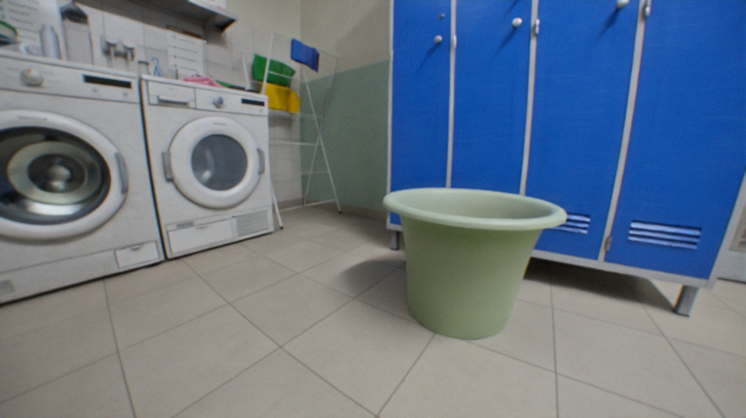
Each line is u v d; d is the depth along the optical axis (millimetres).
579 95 692
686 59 530
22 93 585
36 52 606
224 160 1589
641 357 499
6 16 773
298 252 1209
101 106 744
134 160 854
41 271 665
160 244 971
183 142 964
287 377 486
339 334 635
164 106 917
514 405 416
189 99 983
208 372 477
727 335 538
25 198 807
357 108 1811
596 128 682
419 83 1001
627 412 378
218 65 1536
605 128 668
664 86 568
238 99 1170
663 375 445
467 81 888
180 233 1033
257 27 1705
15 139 770
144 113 865
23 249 626
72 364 449
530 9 716
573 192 752
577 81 687
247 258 1109
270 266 1037
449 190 911
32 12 827
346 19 1720
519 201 761
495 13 779
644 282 847
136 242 891
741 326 566
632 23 579
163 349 526
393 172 1157
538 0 698
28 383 391
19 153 779
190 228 1069
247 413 397
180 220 1029
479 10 807
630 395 410
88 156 958
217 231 1182
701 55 512
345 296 829
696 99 534
